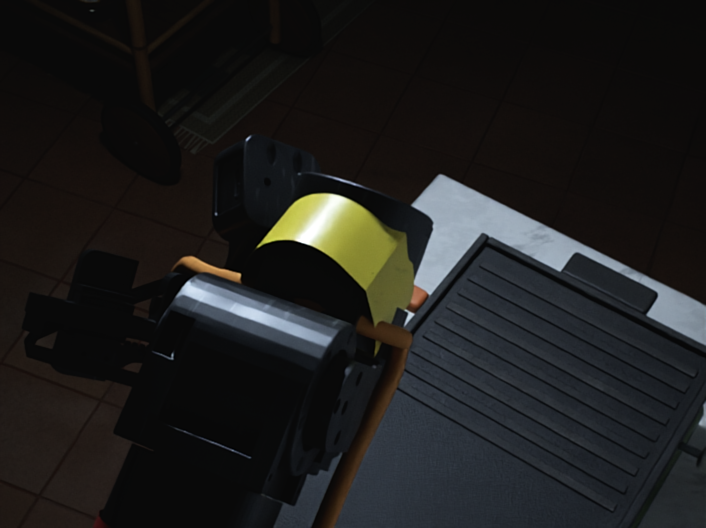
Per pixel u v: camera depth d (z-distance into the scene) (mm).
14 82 2547
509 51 2657
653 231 2331
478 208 1191
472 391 934
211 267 538
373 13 2727
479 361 950
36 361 2097
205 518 413
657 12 2759
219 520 412
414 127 2496
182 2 2355
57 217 2310
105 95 2530
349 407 450
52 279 2216
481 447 903
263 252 518
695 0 2791
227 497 414
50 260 2242
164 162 2299
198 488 416
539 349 960
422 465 891
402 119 2510
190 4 2352
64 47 2618
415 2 2757
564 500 876
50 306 537
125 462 426
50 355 546
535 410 925
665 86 2599
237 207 547
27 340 550
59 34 2292
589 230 2328
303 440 436
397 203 496
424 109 2531
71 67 2580
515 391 936
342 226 482
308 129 2483
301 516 862
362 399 468
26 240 2271
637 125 2519
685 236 2325
